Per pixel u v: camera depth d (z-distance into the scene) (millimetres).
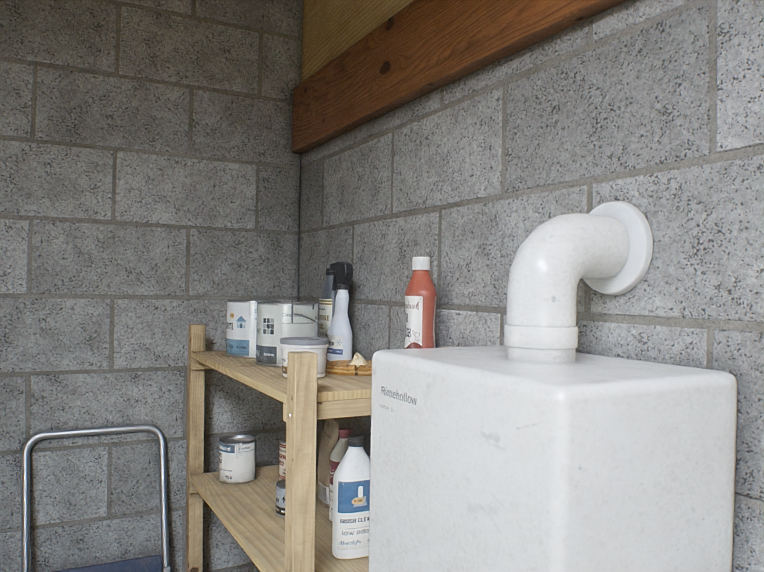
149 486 2003
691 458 777
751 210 822
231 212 2122
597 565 702
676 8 925
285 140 2209
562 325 903
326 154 2040
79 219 1907
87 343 1918
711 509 797
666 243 935
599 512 703
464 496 821
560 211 1128
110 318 1950
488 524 777
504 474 752
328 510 1645
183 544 2055
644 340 968
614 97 1024
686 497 773
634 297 984
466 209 1375
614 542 715
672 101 929
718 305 861
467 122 1376
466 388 821
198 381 1942
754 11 820
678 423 765
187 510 1947
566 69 1119
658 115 950
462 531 823
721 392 804
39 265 1855
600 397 703
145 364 1997
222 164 2107
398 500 968
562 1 1078
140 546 1992
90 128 1917
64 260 1886
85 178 1913
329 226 2013
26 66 1833
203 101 2076
